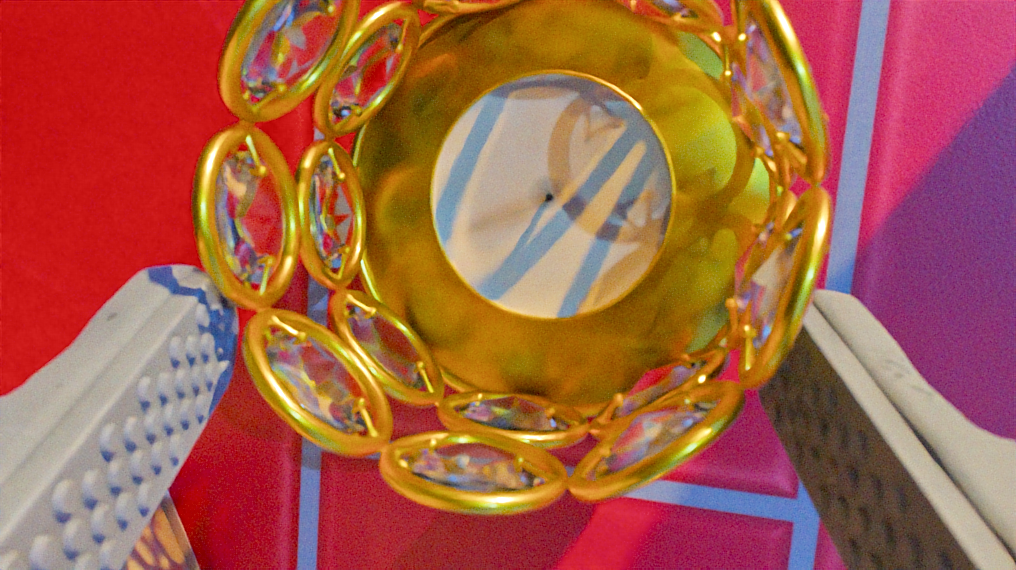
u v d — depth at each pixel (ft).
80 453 0.227
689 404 0.305
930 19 0.416
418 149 0.447
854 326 0.309
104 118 0.526
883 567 0.244
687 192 0.419
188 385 0.301
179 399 0.299
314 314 0.511
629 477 0.279
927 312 0.434
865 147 0.430
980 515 0.215
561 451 0.487
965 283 0.428
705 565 0.477
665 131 0.417
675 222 0.422
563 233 0.393
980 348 0.430
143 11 0.510
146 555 0.491
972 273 0.426
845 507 0.270
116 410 0.248
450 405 0.407
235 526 0.542
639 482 0.278
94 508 0.237
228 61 0.295
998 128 0.415
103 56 0.520
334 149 0.415
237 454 0.535
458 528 0.508
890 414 0.258
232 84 0.303
